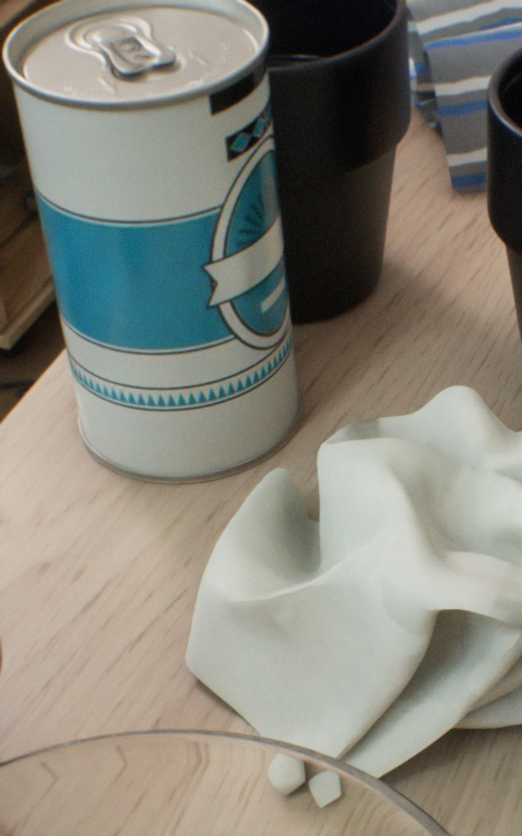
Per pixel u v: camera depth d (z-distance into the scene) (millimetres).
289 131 502
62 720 435
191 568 476
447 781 416
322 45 567
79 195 445
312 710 417
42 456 516
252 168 454
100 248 454
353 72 499
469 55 624
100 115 426
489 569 401
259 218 464
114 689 443
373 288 573
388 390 535
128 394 485
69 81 441
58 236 461
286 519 466
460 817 408
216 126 436
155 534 487
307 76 492
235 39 456
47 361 2076
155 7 474
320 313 560
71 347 491
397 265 588
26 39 457
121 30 463
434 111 650
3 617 464
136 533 488
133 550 483
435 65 621
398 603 383
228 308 471
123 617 462
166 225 447
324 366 545
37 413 532
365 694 399
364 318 565
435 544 410
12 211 2154
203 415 490
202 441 495
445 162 639
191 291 462
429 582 384
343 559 430
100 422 500
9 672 448
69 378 545
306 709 419
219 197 449
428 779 417
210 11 470
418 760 421
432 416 479
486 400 529
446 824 406
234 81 432
